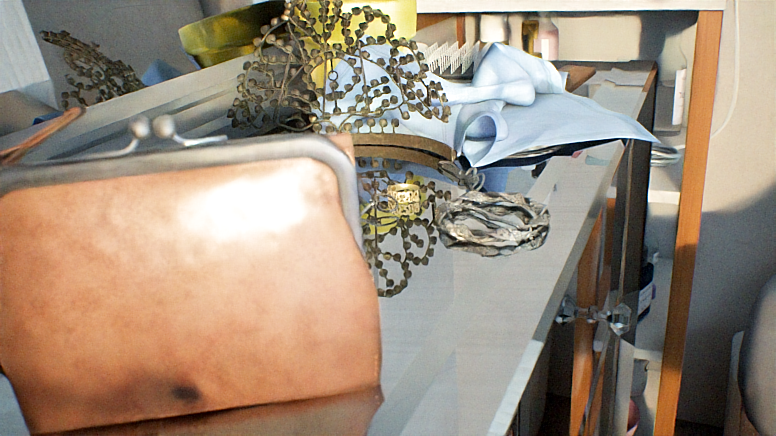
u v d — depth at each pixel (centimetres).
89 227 20.7
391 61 46.0
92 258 20.9
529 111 53.8
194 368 22.3
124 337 21.6
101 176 20.6
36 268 20.9
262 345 22.4
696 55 81.4
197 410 23.1
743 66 108.9
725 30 108.0
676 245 91.3
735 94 101.0
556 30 111.7
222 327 22.0
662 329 103.8
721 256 122.1
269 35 44.2
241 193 21.2
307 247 21.8
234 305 21.8
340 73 54.7
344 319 22.7
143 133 20.4
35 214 20.6
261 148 21.0
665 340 97.3
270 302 22.0
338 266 22.3
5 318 21.4
